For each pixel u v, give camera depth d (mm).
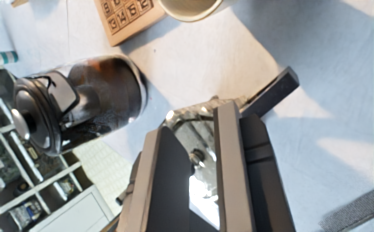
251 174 51
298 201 343
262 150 53
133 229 52
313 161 310
